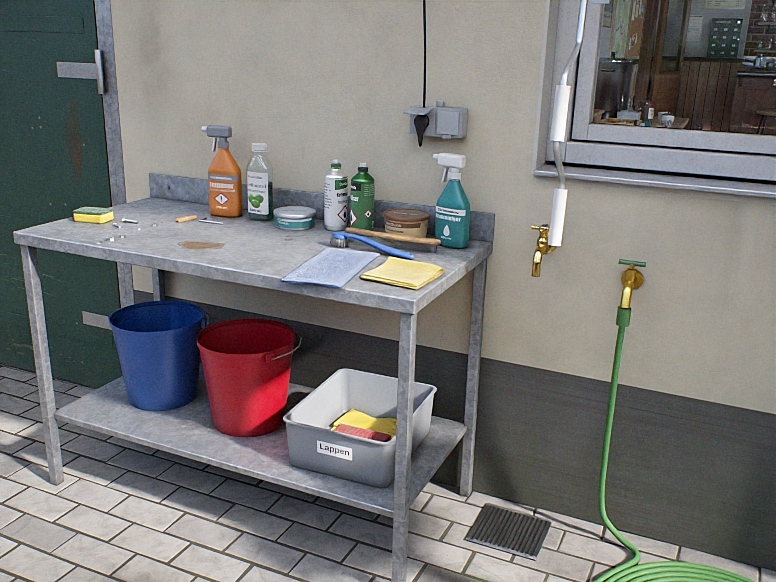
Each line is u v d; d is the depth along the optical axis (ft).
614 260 6.651
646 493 7.112
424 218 6.832
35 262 7.113
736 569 6.819
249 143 7.877
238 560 6.777
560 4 6.571
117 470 8.103
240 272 6.033
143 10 7.975
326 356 8.202
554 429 7.324
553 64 6.731
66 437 8.728
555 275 6.907
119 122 8.499
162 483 7.888
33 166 9.227
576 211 6.673
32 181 9.302
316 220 7.690
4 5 8.729
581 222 6.680
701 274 6.383
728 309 6.369
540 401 7.305
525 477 7.591
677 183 6.203
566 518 7.482
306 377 8.390
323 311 8.061
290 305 8.217
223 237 6.972
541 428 7.378
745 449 6.624
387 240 6.973
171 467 8.184
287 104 7.570
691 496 6.939
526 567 6.784
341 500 6.364
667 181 6.280
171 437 7.201
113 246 6.596
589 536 7.229
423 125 6.799
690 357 6.606
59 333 9.827
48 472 8.023
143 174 8.568
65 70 8.599
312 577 6.581
